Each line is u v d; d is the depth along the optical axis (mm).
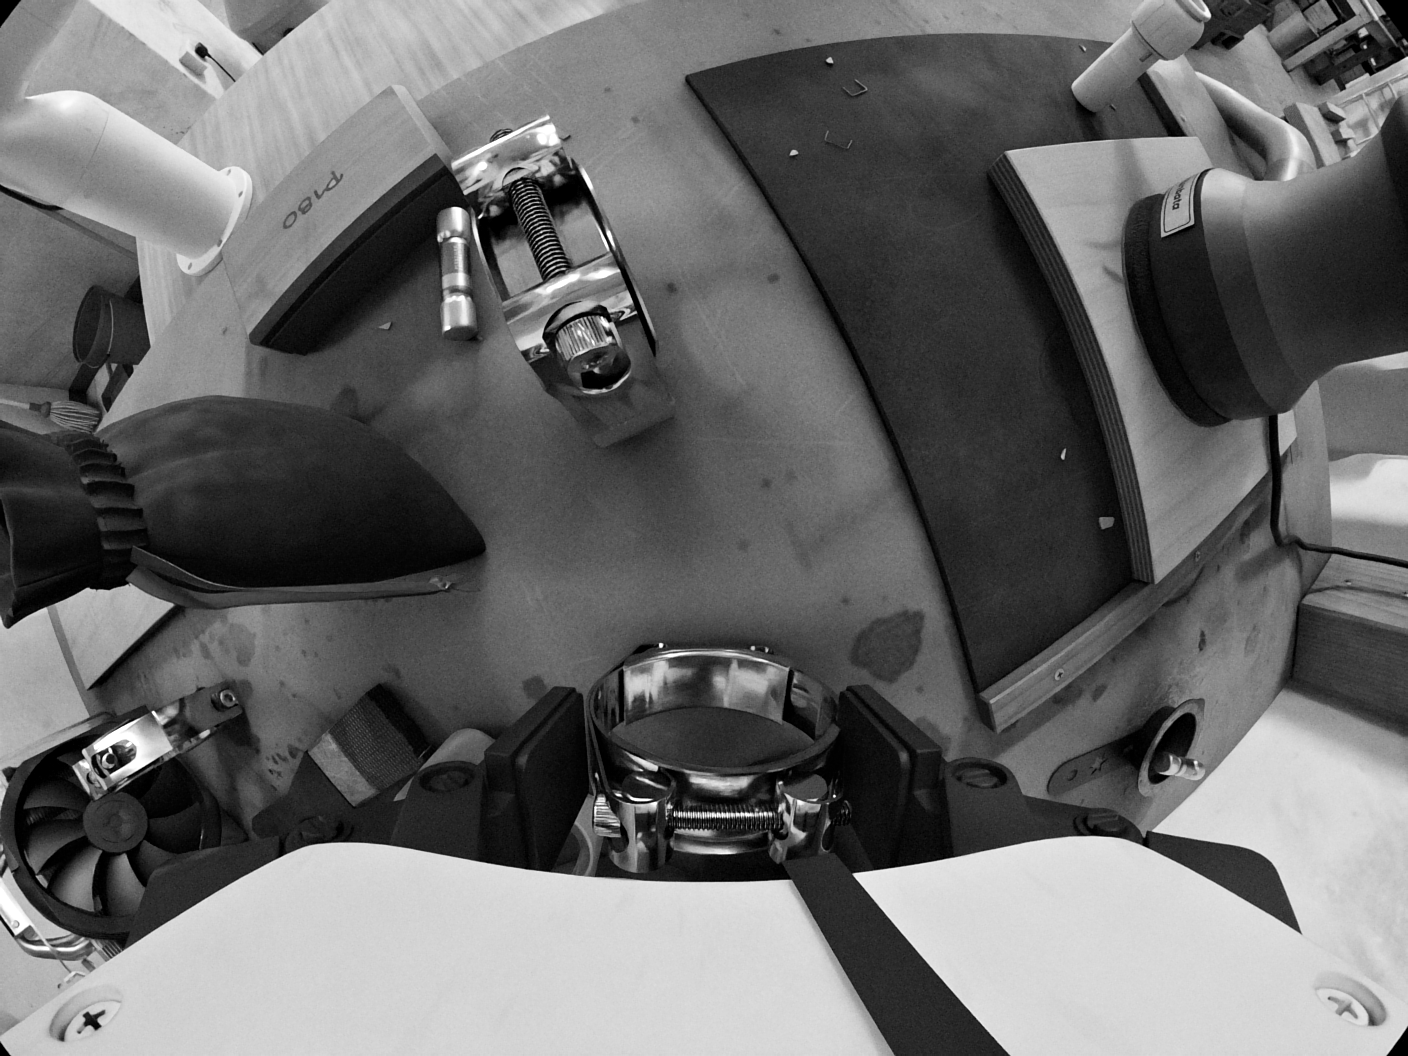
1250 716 180
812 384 145
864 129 128
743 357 144
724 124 127
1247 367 88
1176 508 136
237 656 153
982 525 149
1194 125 123
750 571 153
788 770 84
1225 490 135
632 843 71
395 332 138
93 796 74
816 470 149
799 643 157
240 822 168
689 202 135
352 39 213
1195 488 135
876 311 138
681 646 146
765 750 162
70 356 684
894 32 122
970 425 144
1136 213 112
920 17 120
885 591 155
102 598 138
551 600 153
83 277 548
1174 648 166
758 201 136
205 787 165
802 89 125
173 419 56
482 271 137
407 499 115
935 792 60
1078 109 123
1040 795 173
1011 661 157
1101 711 168
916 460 145
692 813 77
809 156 130
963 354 141
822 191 132
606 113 129
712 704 146
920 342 140
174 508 52
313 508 82
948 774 57
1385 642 94
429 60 226
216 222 217
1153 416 130
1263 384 87
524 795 64
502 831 57
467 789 54
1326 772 113
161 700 156
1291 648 175
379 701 147
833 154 130
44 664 139
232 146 221
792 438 147
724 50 125
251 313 108
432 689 156
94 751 73
